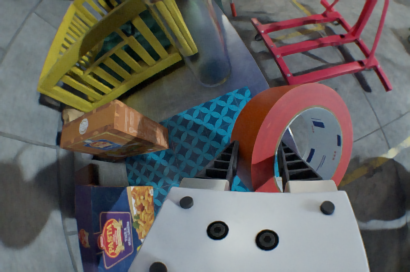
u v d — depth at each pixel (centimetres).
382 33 89.9
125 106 19.1
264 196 6.5
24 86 26.6
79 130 18.7
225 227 5.6
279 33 121.5
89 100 35.4
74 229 30.7
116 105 17.5
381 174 76.3
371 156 81.6
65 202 31.5
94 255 13.9
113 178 31.2
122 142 21.7
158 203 26.9
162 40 33.1
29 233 19.3
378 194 74.3
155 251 5.1
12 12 19.5
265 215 5.7
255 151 10.7
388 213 67.8
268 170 11.2
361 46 86.3
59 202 29.9
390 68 84.3
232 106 26.9
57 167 32.8
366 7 59.8
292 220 5.2
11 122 22.3
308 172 8.9
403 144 72.6
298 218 5.2
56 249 23.5
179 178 26.8
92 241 14.3
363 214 75.4
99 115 17.9
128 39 23.2
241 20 135.9
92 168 32.6
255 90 26.7
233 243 5.0
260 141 10.6
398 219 62.9
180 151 27.8
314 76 93.1
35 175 26.0
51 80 21.9
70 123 19.9
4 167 18.8
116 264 16.1
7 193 17.9
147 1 12.1
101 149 23.4
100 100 33.3
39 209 24.0
